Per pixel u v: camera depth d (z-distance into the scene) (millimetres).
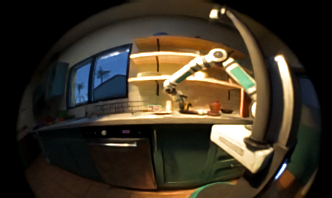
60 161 744
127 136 618
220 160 761
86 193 656
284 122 125
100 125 555
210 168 779
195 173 801
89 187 768
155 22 572
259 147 164
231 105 1157
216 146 693
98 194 713
